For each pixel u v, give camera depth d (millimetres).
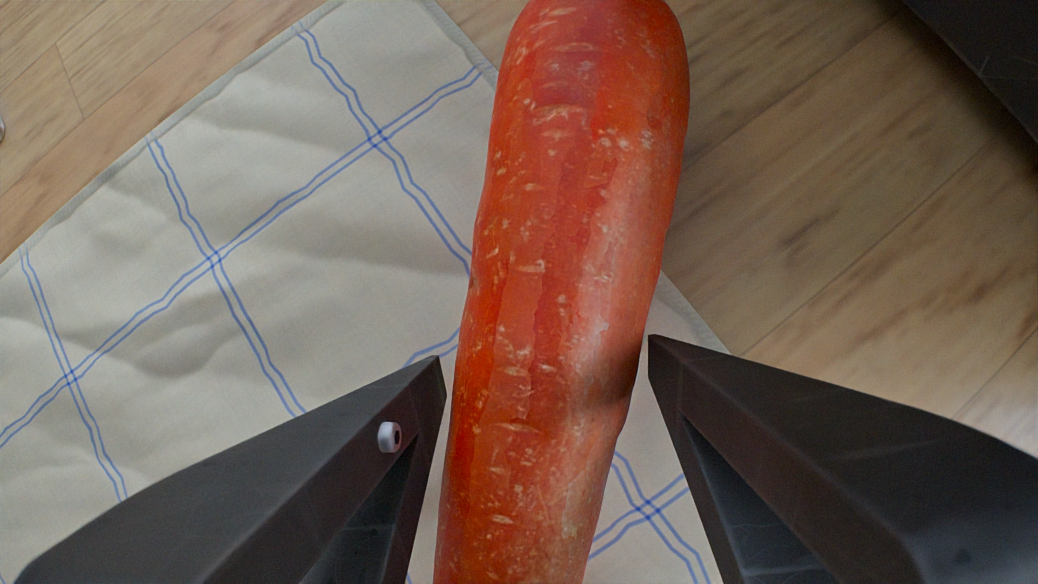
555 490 91
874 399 63
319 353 133
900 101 133
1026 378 116
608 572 117
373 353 132
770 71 138
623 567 117
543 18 101
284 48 153
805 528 53
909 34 136
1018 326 119
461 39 147
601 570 118
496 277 97
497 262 98
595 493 97
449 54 146
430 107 144
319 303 136
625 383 98
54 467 134
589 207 92
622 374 96
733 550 75
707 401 79
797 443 56
